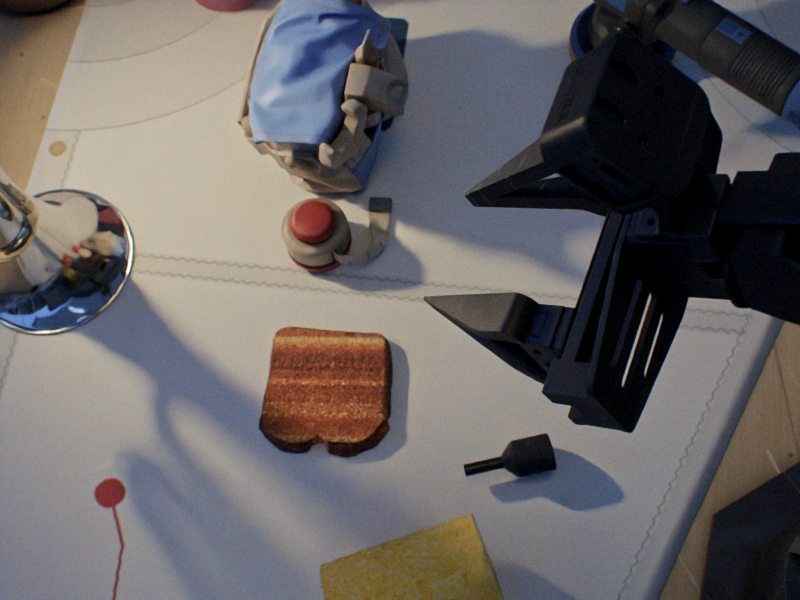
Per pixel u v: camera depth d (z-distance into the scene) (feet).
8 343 2.990
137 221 3.116
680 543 2.611
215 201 3.121
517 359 1.452
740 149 3.042
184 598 2.659
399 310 2.929
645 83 1.093
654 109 1.093
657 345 1.368
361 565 2.417
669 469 2.687
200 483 2.777
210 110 3.254
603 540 2.630
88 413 2.883
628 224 1.274
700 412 2.740
